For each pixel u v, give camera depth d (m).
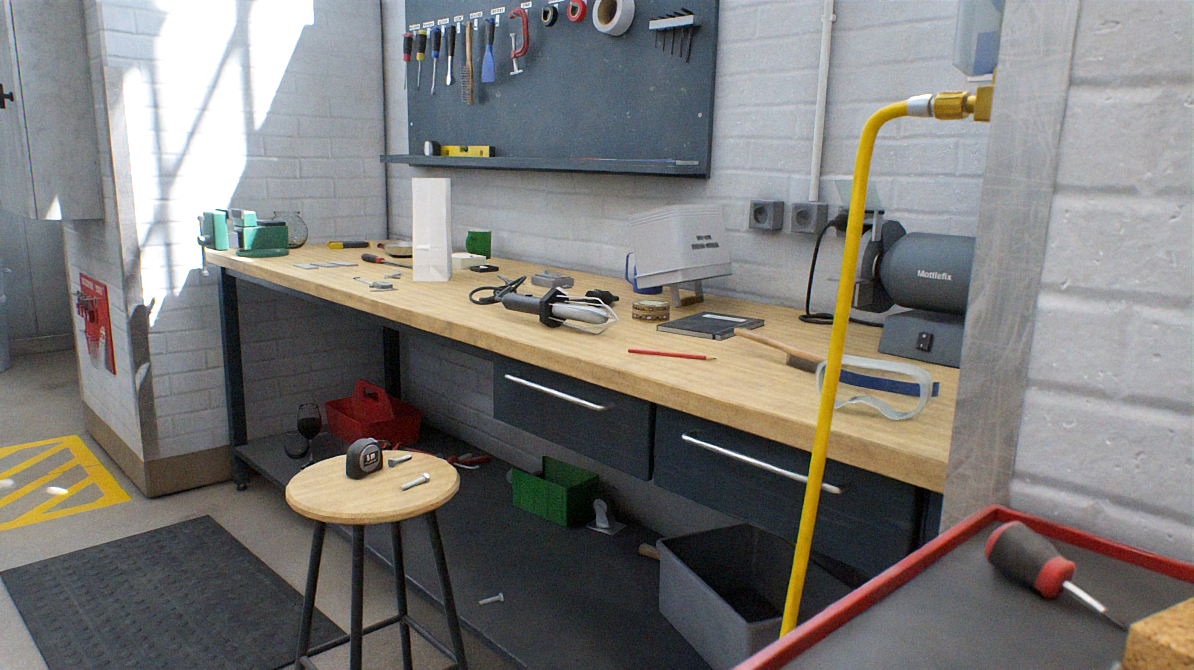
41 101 2.669
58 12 2.658
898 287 1.488
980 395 0.675
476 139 2.818
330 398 3.337
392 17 3.154
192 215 2.857
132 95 2.669
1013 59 0.623
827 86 1.831
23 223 4.836
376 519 1.433
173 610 2.214
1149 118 0.566
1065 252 0.616
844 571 1.963
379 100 3.255
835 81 1.815
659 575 2.121
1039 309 0.635
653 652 1.787
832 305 1.893
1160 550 0.595
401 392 3.492
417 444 3.043
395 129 3.246
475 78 2.777
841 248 1.857
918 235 1.492
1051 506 0.647
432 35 2.856
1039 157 0.619
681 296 2.097
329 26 3.067
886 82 1.728
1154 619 0.465
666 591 1.906
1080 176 0.602
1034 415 0.648
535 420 1.591
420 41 2.921
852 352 1.511
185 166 2.814
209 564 2.466
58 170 2.734
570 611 1.942
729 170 2.061
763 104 1.961
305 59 3.028
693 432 1.274
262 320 3.090
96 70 2.678
